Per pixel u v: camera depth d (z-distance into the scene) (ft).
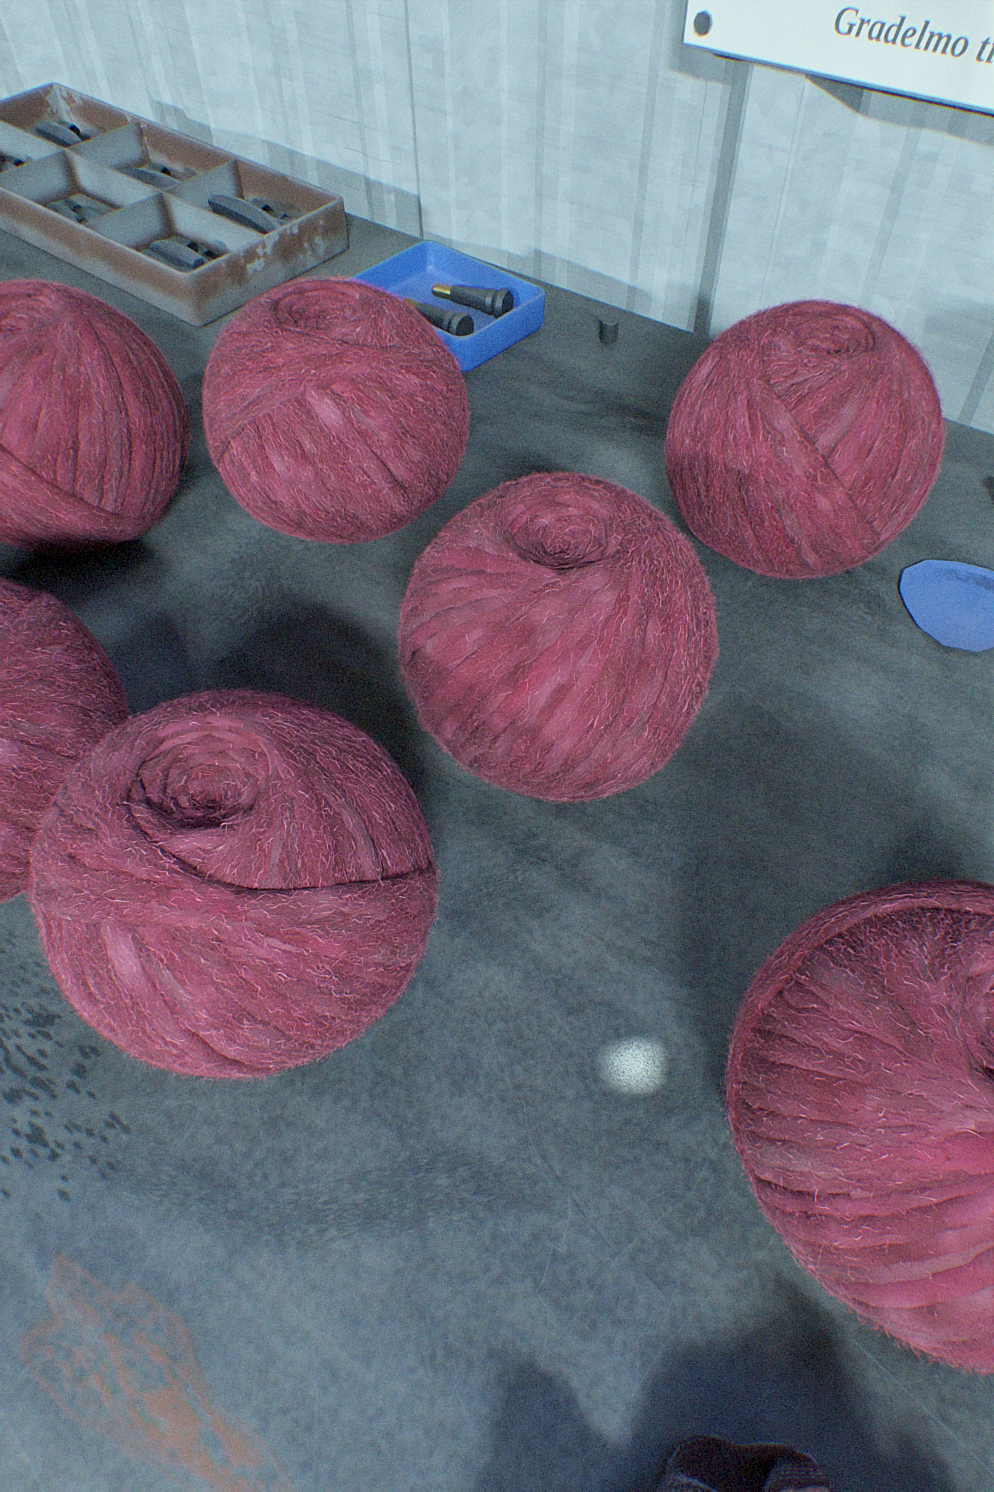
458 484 1.675
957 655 1.421
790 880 1.195
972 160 1.682
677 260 2.102
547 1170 0.992
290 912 0.837
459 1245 0.951
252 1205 0.975
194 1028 0.861
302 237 2.070
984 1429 0.863
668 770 1.299
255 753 0.914
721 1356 0.895
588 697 1.043
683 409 1.399
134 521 1.492
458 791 1.281
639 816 1.254
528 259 2.320
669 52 1.848
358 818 0.893
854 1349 0.898
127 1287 0.933
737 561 1.453
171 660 1.428
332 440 1.348
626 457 1.717
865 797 1.270
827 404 1.267
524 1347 0.900
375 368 1.339
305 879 0.849
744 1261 0.942
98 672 1.108
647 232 2.094
